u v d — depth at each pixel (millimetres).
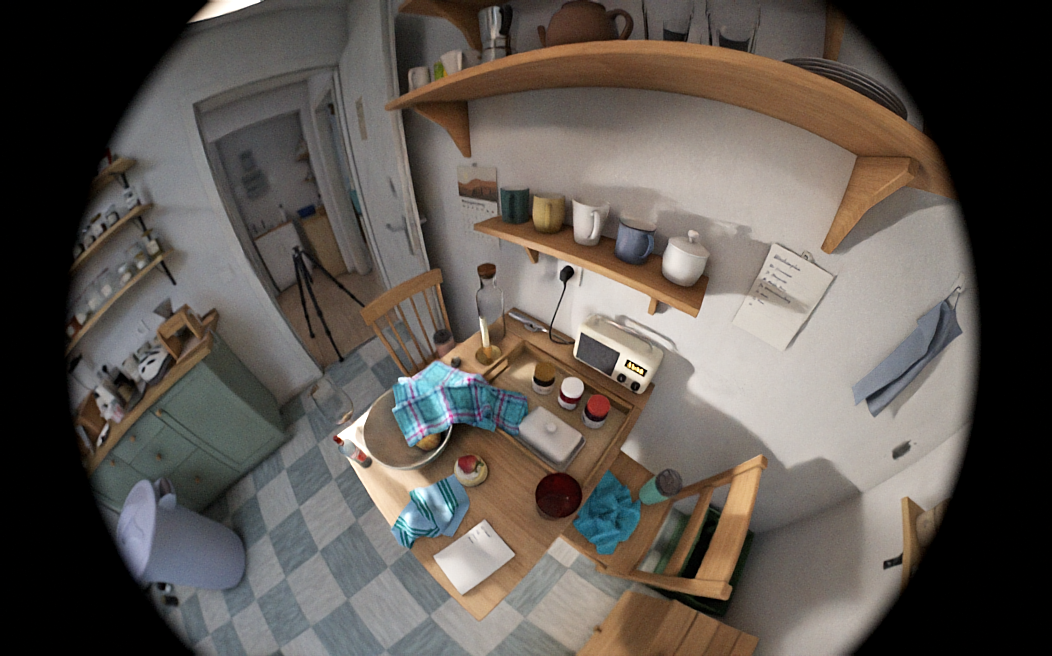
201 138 413
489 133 633
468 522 479
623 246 481
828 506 392
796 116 160
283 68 524
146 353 416
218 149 1207
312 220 2241
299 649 379
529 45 388
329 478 1114
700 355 590
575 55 218
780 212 301
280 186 2148
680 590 345
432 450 591
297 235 2497
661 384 735
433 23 442
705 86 217
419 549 424
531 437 582
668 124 355
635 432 945
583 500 515
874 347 230
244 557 615
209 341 678
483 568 403
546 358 789
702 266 399
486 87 422
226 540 564
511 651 589
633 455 1039
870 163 107
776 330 403
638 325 688
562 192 614
